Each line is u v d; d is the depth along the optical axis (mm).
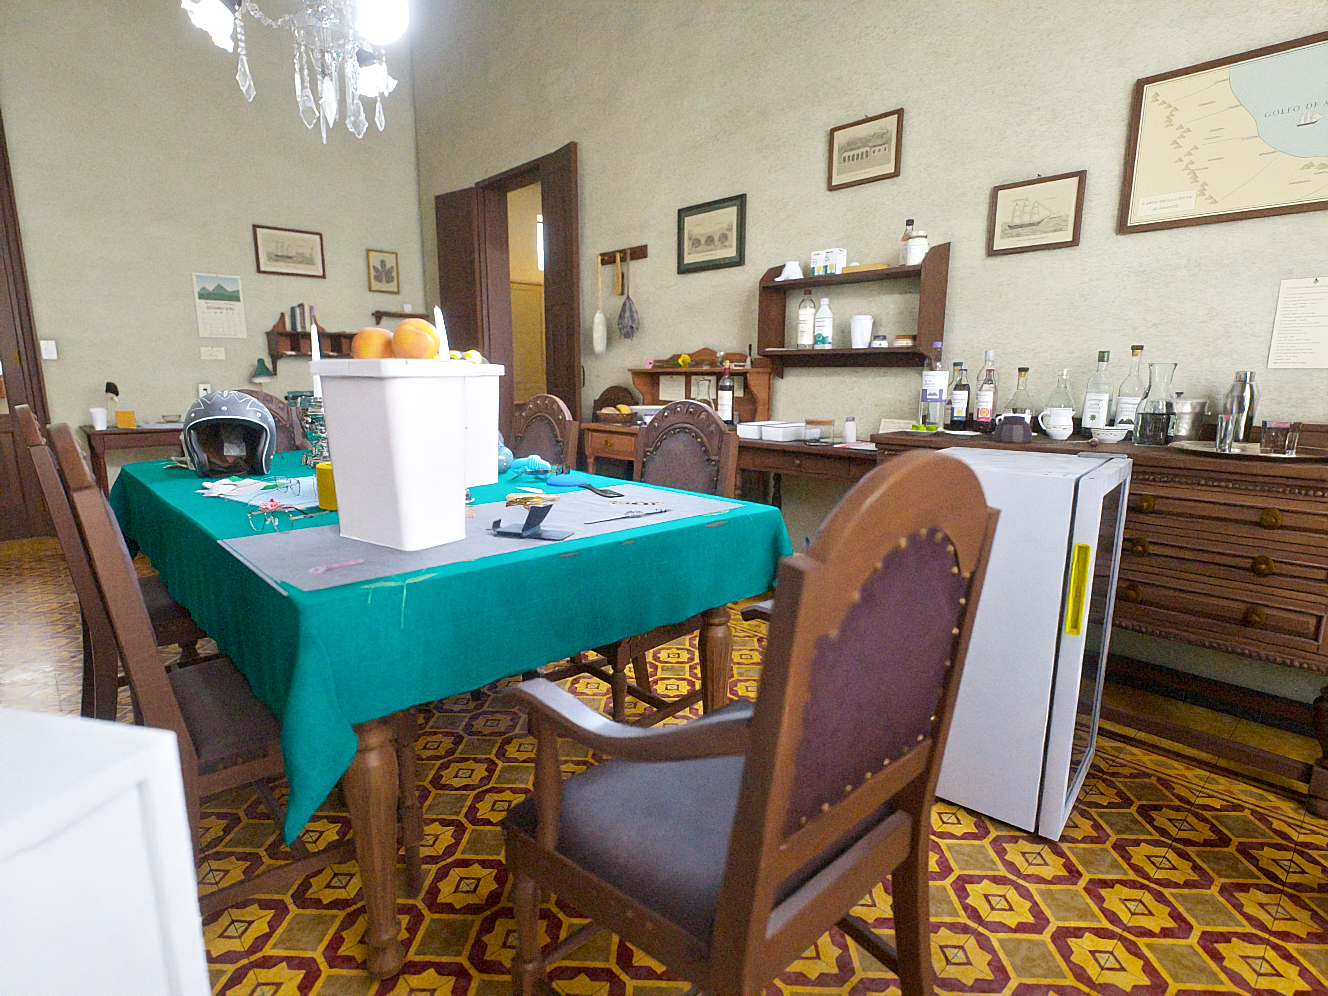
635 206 3974
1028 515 1549
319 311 5487
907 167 2796
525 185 5128
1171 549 1869
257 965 1288
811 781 766
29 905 524
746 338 3505
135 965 608
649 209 3894
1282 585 1712
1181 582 1863
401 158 5744
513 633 1223
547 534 1400
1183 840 1637
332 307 5547
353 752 1019
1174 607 1884
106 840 578
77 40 4339
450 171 5449
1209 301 2156
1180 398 2099
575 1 4131
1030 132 2459
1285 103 1967
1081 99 2335
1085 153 2346
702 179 3586
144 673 1099
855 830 991
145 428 4344
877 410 3026
